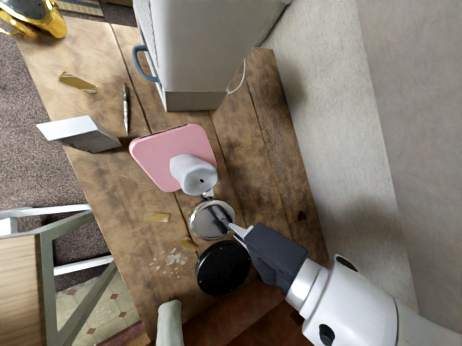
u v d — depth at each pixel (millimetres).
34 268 320
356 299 121
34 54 242
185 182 227
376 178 341
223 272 336
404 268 351
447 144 198
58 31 241
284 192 460
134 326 936
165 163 262
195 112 350
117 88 287
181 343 246
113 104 284
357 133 344
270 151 442
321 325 118
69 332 410
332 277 137
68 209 751
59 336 401
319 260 517
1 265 301
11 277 306
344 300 121
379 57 262
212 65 210
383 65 259
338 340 111
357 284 132
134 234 291
